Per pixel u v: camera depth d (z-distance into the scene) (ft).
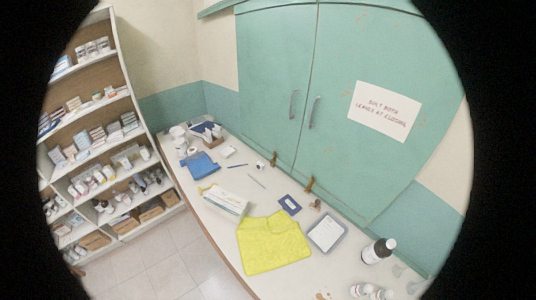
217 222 2.134
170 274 3.559
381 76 1.055
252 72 2.354
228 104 3.664
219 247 1.848
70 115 1.802
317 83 1.617
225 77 3.231
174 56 3.355
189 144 3.632
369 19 0.860
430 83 0.730
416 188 1.206
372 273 1.413
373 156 1.448
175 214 5.180
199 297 3.154
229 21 2.275
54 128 1.570
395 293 1.107
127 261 3.590
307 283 1.465
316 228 2.004
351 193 1.879
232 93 3.308
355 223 1.994
